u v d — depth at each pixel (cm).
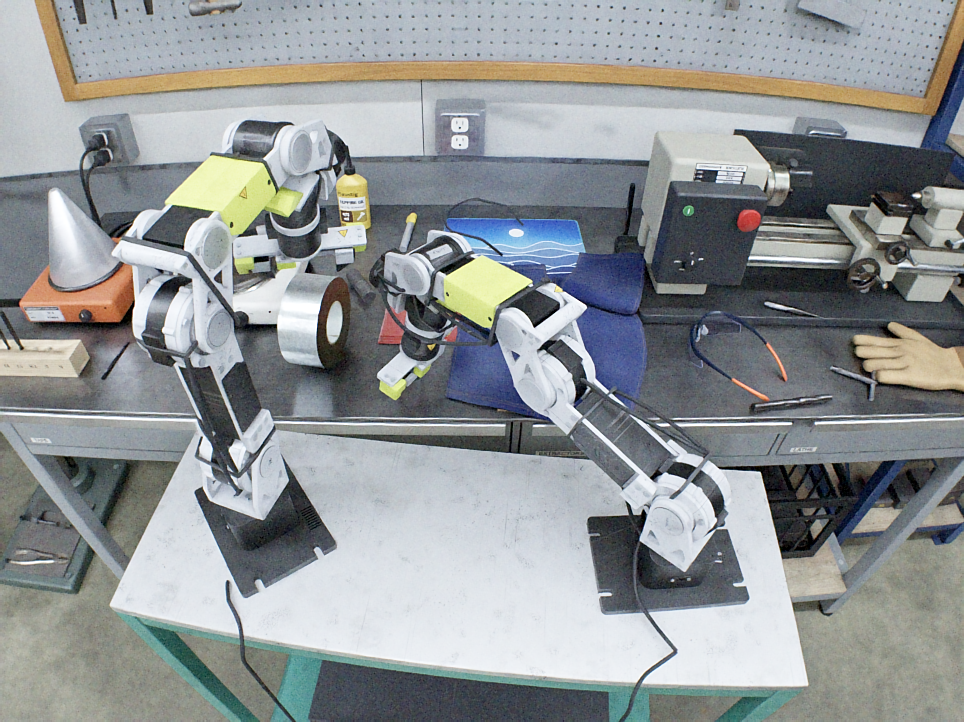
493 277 68.7
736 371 99.8
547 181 136.5
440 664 62.3
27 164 129.7
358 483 79.7
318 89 121.6
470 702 112.6
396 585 69.1
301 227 67.1
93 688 137.1
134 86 115.6
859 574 139.8
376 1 107.7
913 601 156.2
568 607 67.2
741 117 124.9
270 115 125.1
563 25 110.9
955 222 105.0
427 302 72.5
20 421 92.8
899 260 100.2
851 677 141.4
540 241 128.1
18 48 110.6
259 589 68.0
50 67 114.3
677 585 67.4
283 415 91.6
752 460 104.3
